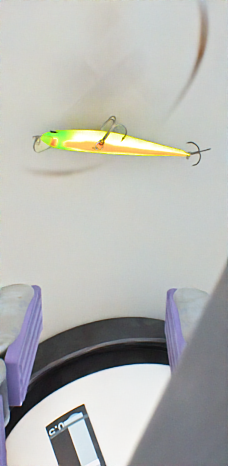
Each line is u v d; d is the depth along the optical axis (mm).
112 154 344
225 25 322
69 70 311
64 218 358
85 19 299
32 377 388
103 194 357
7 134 320
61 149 333
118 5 300
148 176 359
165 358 408
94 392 376
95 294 396
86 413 367
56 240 365
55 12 293
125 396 373
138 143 328
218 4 314
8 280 370
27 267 369
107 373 386
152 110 336
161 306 419
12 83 306
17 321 169
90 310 403
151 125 341
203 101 342
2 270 365
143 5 304
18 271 369
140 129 341
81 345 390
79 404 373
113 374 385
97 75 316
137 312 416
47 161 335
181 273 408
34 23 293
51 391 387
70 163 340
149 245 387
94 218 364
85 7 296
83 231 367
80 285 389
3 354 159
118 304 407
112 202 362
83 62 311
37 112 318
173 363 165
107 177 351
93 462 345
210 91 340
